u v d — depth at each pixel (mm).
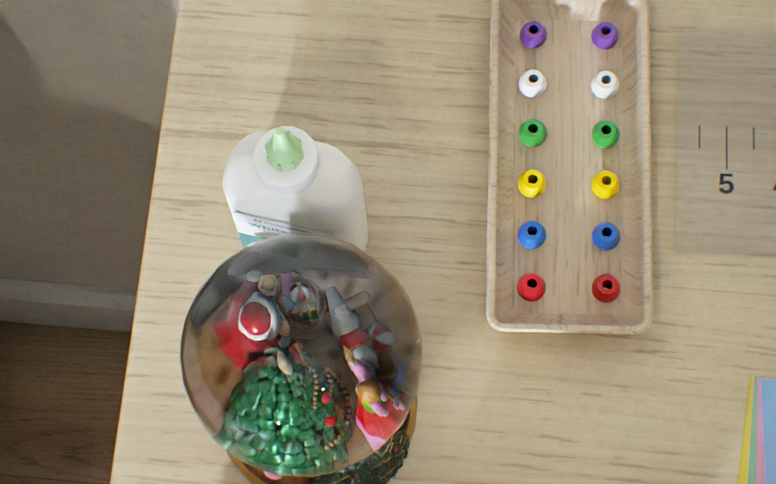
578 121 908
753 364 874
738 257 890
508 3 922
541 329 866
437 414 872
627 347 879
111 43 1187
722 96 914
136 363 884
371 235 899
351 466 815
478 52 925
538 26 910
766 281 886
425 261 894
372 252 896
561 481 861
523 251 890
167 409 877
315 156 797
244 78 925
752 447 862
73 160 1406
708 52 921
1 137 1373
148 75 1231
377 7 934
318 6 935
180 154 914
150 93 1261
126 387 881
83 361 1817
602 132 903
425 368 879
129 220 1532
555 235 892
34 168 1432
